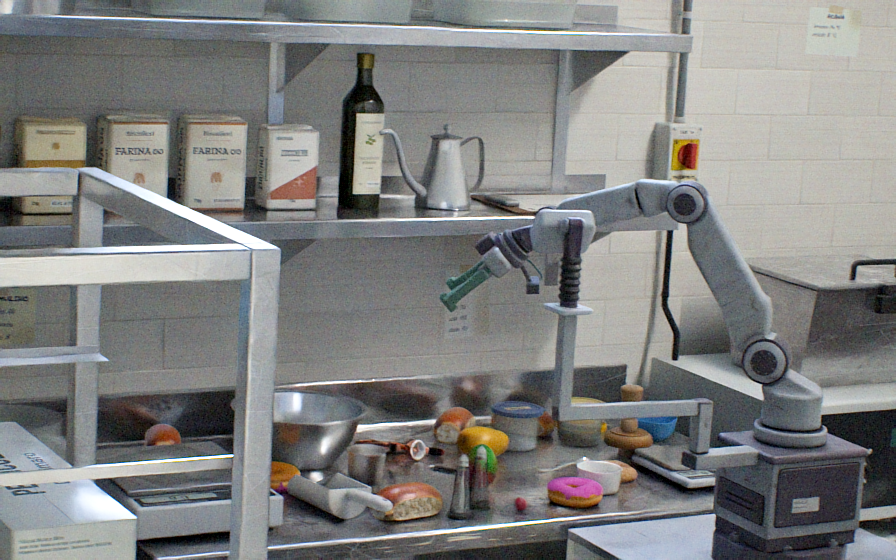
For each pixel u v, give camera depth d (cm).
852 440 414.1
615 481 376.1
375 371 416.4
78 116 377.1
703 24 438.6
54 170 192.1
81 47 374.9
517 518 358.2
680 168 434.7
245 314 156.6
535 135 424.0
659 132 435.8
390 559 426.3
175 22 352.2
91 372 197.3
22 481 152.4
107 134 363.3
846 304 417.4
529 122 422.7
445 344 423.0
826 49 455.0
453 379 423.1
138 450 359.8
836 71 457.8
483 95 416.4
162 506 331.6
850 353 422.7
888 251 474.6
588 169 431.6
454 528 350.3
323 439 375.9
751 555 338.0
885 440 418.3
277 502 341.0
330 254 406.7
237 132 373.3
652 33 401.5
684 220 340.4
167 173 369.2
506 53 417.1
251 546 159.6
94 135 379.2
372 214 382.8
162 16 359.0
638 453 395.9
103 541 161.5
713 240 340.3
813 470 336.3
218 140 372.0
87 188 191.2
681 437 422.4
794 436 338.0
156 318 391.8
